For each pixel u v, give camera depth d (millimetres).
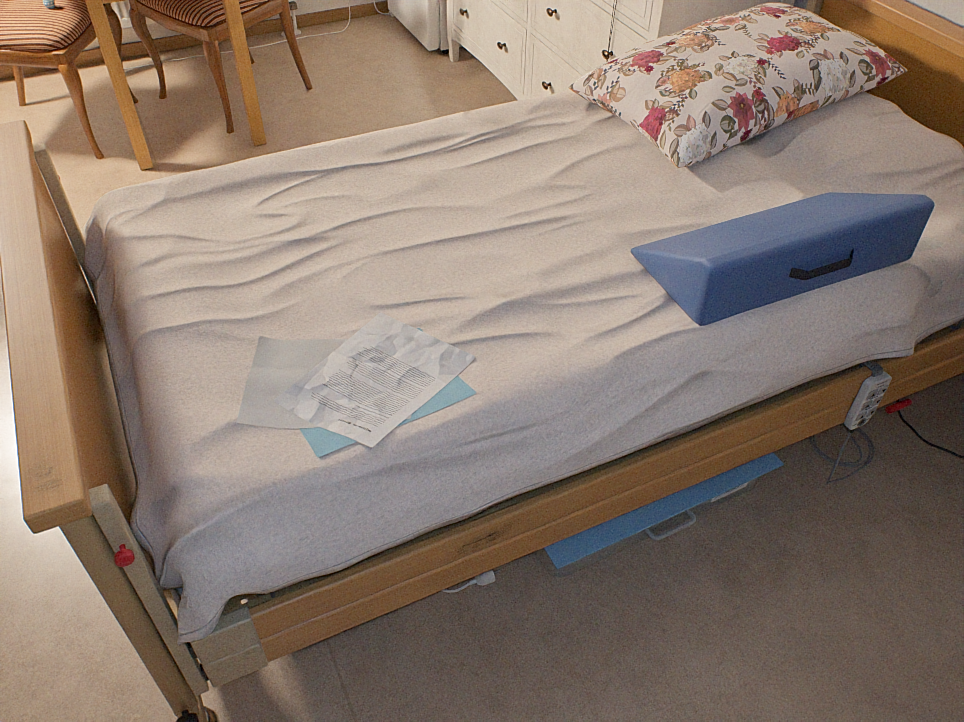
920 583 1900
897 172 1875
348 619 1476
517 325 1500
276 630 1396
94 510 1043
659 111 1876
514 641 1787
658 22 2336
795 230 1474
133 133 3016
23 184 1480
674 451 1610
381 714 1671
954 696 1712
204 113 3446
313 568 1250
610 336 1466
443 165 1890
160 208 1719
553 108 2060
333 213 1749
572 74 2853
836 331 1558
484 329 1491
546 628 1809
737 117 1842
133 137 3025
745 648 1782
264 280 1585
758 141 1994
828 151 1894
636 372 1408
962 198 1873
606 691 1710
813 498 2069
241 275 1594
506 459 1338
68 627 1797
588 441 1387
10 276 1293
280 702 1686
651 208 1776
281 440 1280
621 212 1763
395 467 1269
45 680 1713
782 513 2035
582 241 1687
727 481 1958
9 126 1627
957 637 1806
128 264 1579
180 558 1182
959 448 2191
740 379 1482
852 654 1775
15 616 1814
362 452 1257
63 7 2992
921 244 1742
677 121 1841
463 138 1965
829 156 1887
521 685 1717
